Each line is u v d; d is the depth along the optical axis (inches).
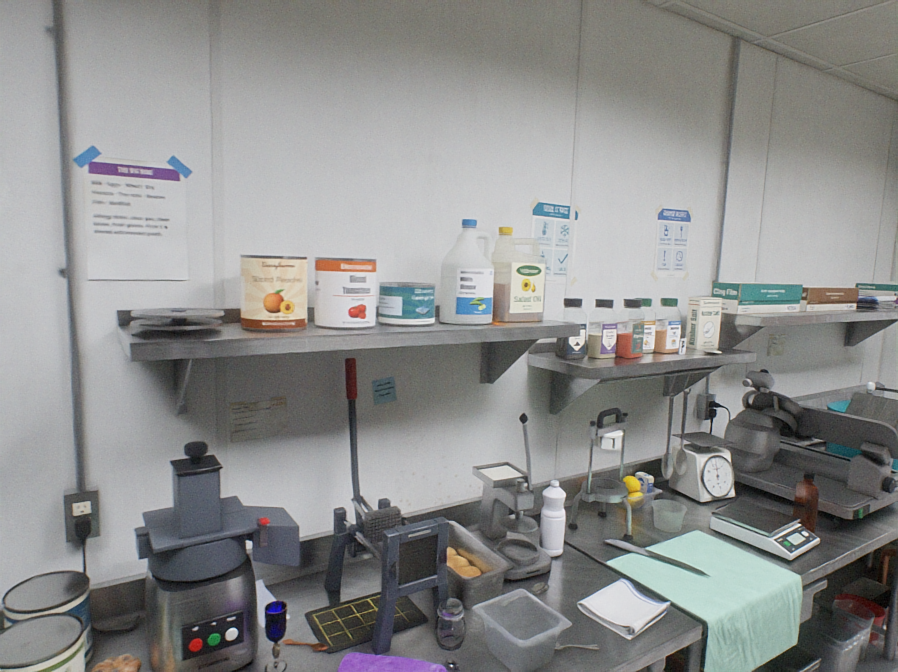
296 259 55.37
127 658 50.74
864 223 131.70
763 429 97.74
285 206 62.82
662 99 91.80
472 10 71.92
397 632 57.26
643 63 88.61
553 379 86.12
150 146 55.41
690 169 97.48
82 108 52.23
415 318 62.80
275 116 61.11
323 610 60.20
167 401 58.99
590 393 91.41
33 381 52.82
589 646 55.89
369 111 66.50
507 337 65.75
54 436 54.21
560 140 81.88
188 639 47.86
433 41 69.65
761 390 95.03
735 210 105.50
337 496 70.38
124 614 57.64
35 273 51.91
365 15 64.87
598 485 82.99
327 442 68.81
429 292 63.50
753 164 106.66
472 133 74.11
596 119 84.97
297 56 61.54
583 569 70.27
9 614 47.63
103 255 54.42
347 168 65.96
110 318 55.42
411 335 59.14
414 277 72.26
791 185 114.12
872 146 129.25
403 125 68.94
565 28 79.90
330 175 65.02
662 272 96.89
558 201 83.08
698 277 102.22
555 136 81.32
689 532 81.07
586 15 81.46
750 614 64.46
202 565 49.03
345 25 63.82
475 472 73.44
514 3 75.03
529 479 71.35
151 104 55.02
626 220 90.89
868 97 125.66
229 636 49.45
